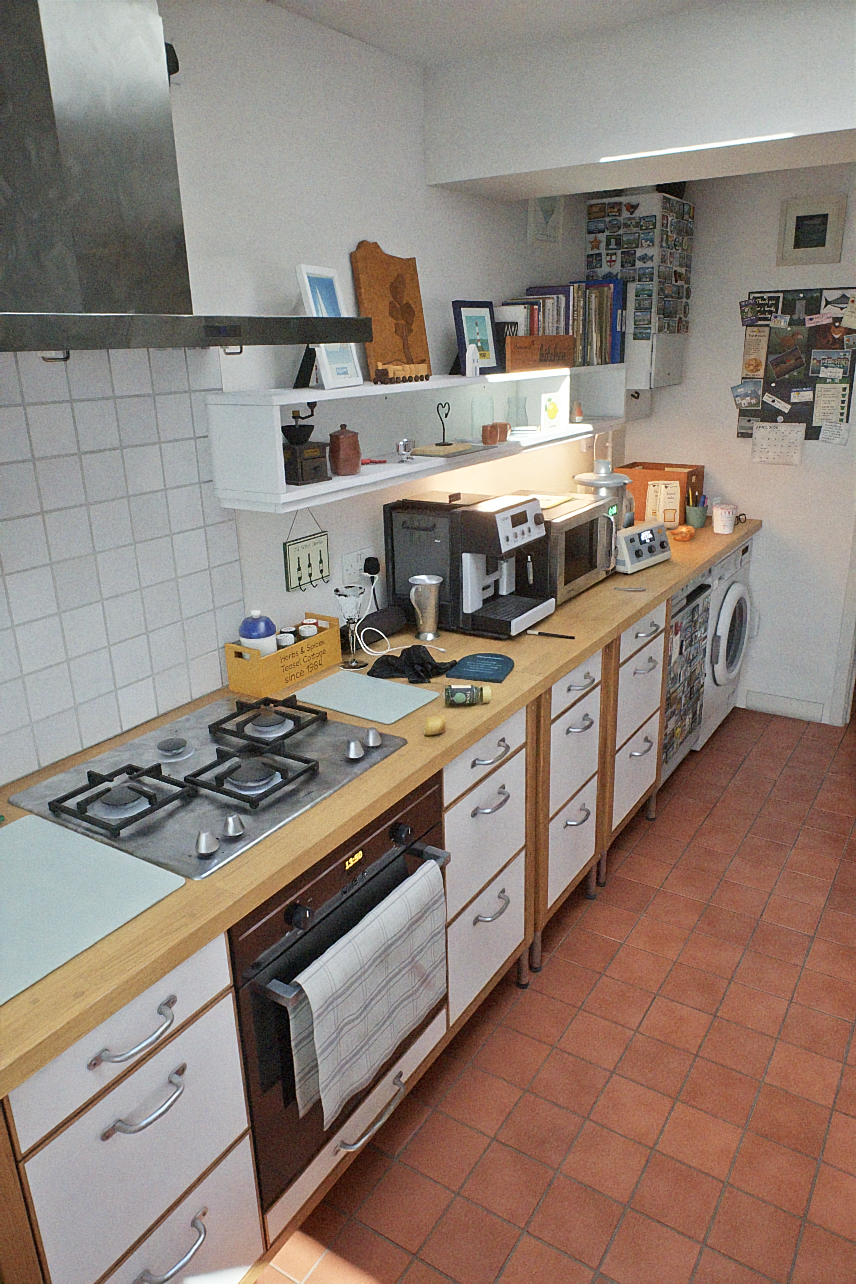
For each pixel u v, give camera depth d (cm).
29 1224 109.9
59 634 172.1
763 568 393.7
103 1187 119.6
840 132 197.4
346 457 211.6
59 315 114.6
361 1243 173.8
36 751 171.9
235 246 195.5
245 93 191.3
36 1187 110.1
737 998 235.2
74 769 171.7
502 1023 228.7
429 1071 214.2
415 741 181.6
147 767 172.1
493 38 219.9
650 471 382.9
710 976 243.5
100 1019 112.7
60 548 169.4
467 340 257.3
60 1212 113.9
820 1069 212.0
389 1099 183.9
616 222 333.2
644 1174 186.6
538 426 312.1
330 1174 169.1
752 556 394.8
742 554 378.1
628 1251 170.9
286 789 162.3
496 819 207.1
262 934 139.8
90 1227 118.7
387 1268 168.9
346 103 218.4
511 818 214.2
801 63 195.3
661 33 208.3
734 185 356.4
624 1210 179.2
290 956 146.9
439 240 260.8
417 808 174.8
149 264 148.3
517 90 229.9
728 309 370.9
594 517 279.7
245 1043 140.4
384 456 248.1
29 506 162.7
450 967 198.6
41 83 130.1
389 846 168.1
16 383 157.0
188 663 201.7
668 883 285.2
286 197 206.2
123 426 177.2
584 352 313.5
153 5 141.8
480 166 240.9
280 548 223.0
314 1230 176.5
